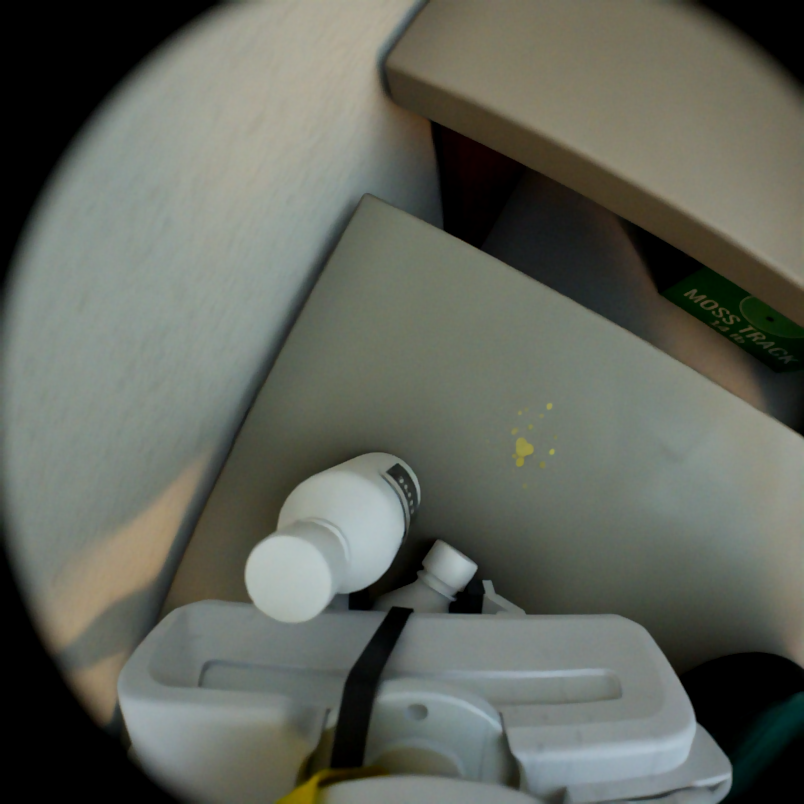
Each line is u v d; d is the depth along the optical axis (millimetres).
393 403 241
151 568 241
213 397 225
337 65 174
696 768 113
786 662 231
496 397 240
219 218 163
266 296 226
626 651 155
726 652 239
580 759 109
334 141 207
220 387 227
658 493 239
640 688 134
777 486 237
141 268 138
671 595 239
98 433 154
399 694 111
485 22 187
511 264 624
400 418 241
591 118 187
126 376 156
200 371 203
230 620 153
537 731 115
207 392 217
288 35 138
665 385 237
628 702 128
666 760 112
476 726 113
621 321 621
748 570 238
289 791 102
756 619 238
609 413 238
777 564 238
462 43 187
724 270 212
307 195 212
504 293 239
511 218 622
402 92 206
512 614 190
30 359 110
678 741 113
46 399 123
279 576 117
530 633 164
